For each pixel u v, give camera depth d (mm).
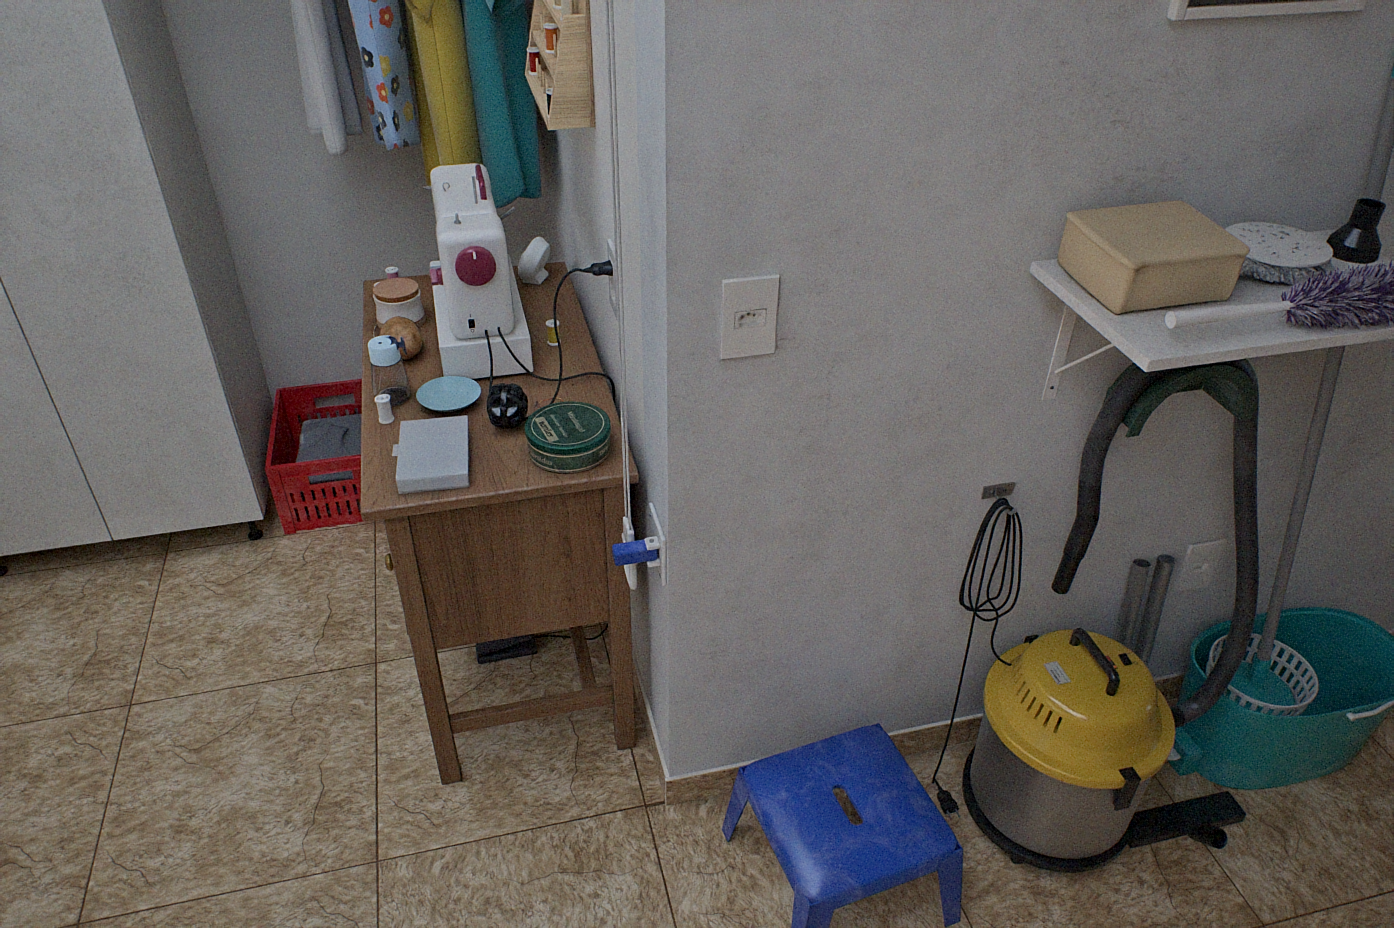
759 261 1422
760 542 1737
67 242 2137
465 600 1858
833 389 1585
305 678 2355
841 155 1360
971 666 2090
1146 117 1441
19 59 1927
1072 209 1501
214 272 2489
